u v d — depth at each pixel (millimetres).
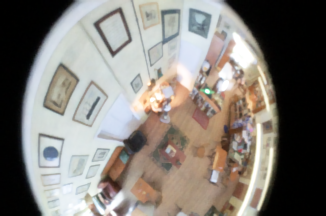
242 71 1928
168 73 2561
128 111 2120
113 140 2078
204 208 2096
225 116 2710
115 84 1157
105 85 994
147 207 2349
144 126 3375
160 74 1747
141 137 2749
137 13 461
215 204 1958
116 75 1057
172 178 2787
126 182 3056
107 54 689
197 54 1616
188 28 1057
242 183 1363
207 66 1503
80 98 710
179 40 1597
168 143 2341
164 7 504
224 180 1834
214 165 1906
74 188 1147
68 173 865
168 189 2718
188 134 2993
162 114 3067
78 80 545
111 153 2366
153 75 1926
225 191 1953
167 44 1420
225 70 3097
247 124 1216
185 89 3364
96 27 306
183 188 2605
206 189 2334
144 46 1054
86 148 1235
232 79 2867
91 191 2232
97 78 799
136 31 716
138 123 3189
